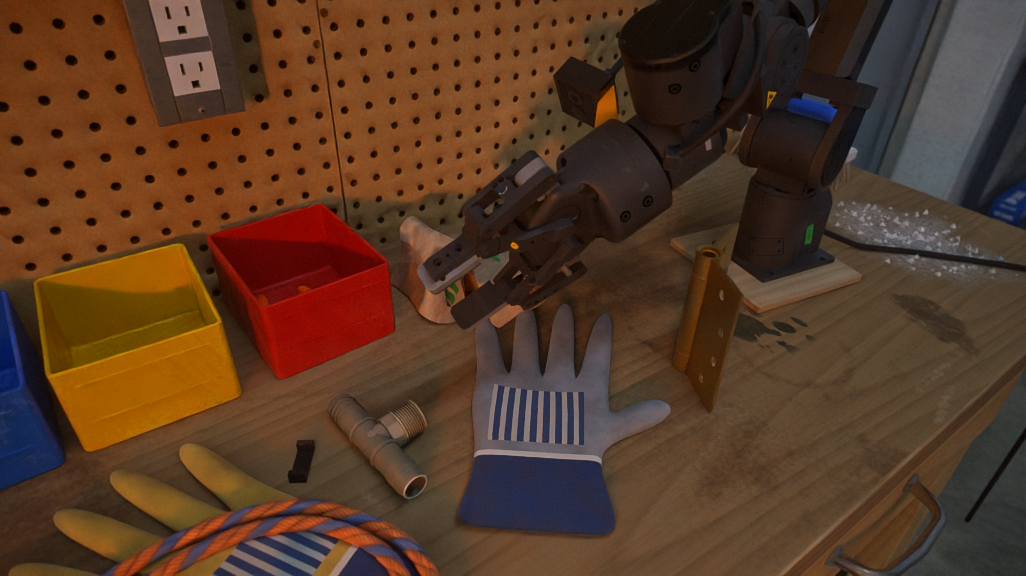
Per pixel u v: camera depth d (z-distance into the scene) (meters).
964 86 1.713
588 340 0.583
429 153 0.701
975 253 0.725
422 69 0.649
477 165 0.749
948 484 1.529
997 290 0.666
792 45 0.444
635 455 0.475
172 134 0.540
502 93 0.722
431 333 0.586
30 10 0.448
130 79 0.503
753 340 0.589
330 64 0.591
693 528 0.426
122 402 0.457
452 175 0.734
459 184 0.746
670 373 0.550
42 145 0.489
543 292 0.488
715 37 0.379
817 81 0.584
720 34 0.393
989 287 0.671
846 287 0.664
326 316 0.527
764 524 0.430
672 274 0.676
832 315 0.624
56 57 0.469
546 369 0.534
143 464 0.457
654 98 0.402
